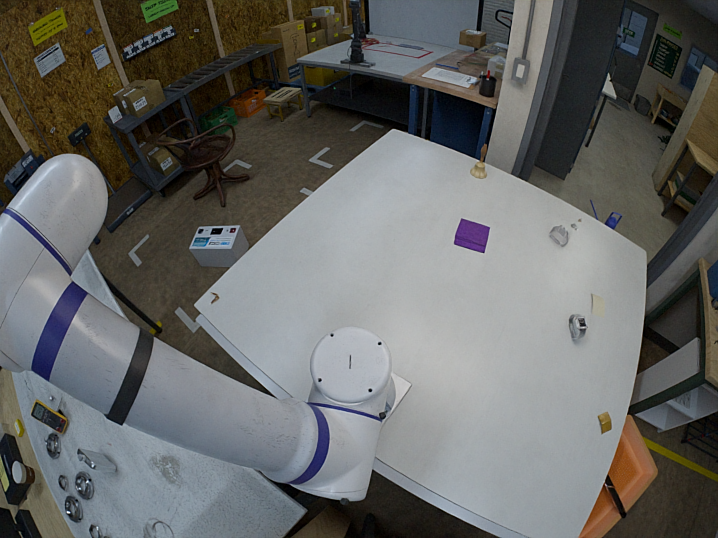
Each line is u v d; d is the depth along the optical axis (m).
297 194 2.381
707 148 1.571
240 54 2.824
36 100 1.390
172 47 2.349
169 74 2.521
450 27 2.539
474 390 0.793
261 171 2.600
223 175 2.399
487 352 0.856
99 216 0.299
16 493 0.399
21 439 0.576
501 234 1.115
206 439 0.324
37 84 1.318
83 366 0.228
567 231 1.061
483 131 1.522
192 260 2.055
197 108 3.081
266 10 2.975
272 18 3.127
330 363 0.570
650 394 1.049
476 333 0.894
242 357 0.886
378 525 1.091
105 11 1.480
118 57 1.900
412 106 1.679
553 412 0.721
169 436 0.298
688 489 0.773
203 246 1.851
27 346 0.182
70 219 0.247
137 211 2.455
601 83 1.578
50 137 1.704
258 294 1.013
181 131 3.065
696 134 1.602
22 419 0.630
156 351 0.315
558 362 0.809
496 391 0.784
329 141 2.810
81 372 0.225
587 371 0.776
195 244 1.867
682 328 1.209
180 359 0.344
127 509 0.510
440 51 2.606
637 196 2.306
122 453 0.613
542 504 0.565
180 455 0.635
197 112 3.112
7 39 0.797
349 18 4.175
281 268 1.070
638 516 0.819
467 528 1.037
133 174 2.778
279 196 2.382
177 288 1.919
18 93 1.174
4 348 0.157
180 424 0.302
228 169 2.670
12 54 0.926
